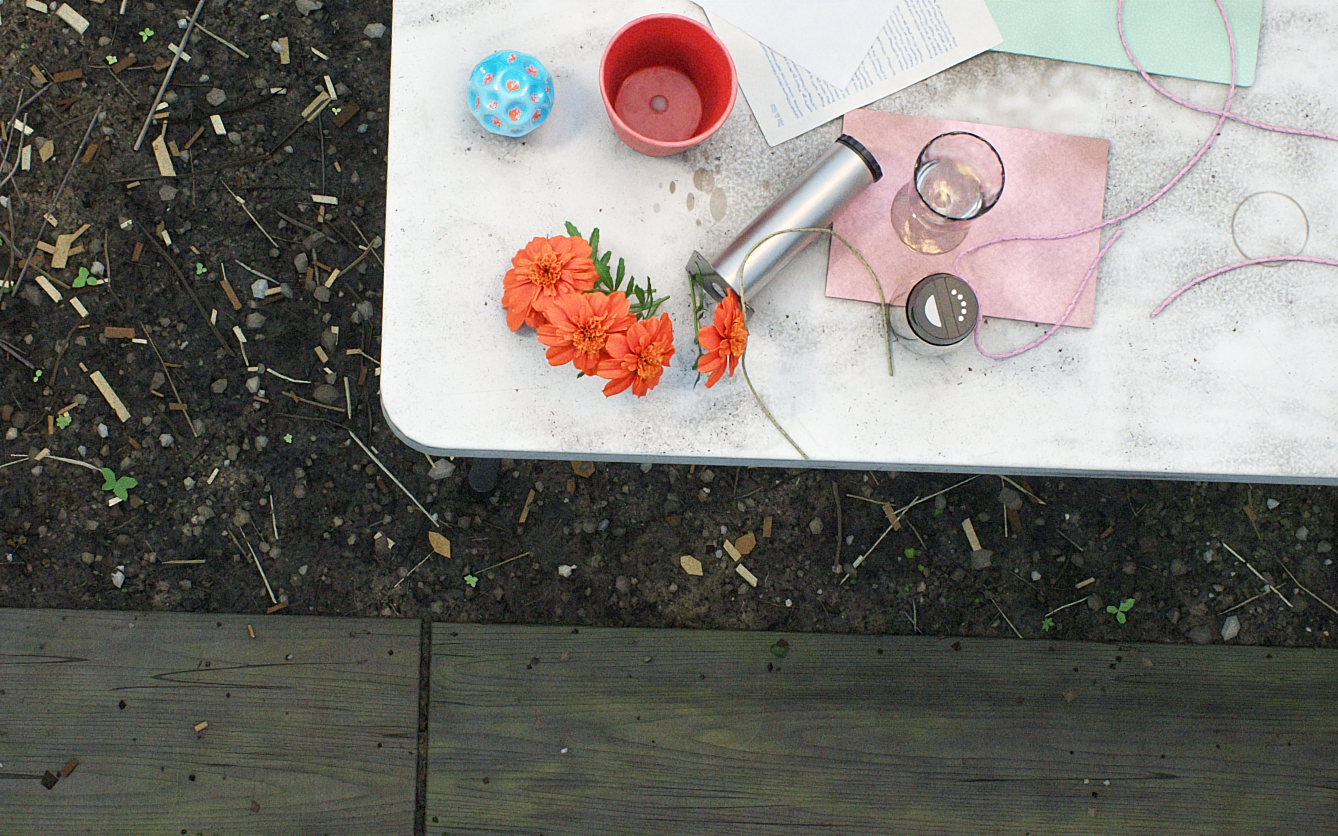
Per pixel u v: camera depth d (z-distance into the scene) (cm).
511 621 343.4
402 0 276.2
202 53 350.2
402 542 343.6
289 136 349.6
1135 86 279.5
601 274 265.2
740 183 275.7
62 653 339.2
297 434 344.7
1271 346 276.7
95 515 341.5
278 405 345.1
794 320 274.2
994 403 274.3
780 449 272.4
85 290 345.1
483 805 339.6
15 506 340.9
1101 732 345.3
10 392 343.2
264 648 340.7
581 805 340.3
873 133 276.7
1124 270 276.9
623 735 341.7
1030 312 275.2
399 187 273.7
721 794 341.5
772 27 277.5
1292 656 348.0
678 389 272.6
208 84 349.7
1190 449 274.8
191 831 337.3
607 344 263.3
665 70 275.9
